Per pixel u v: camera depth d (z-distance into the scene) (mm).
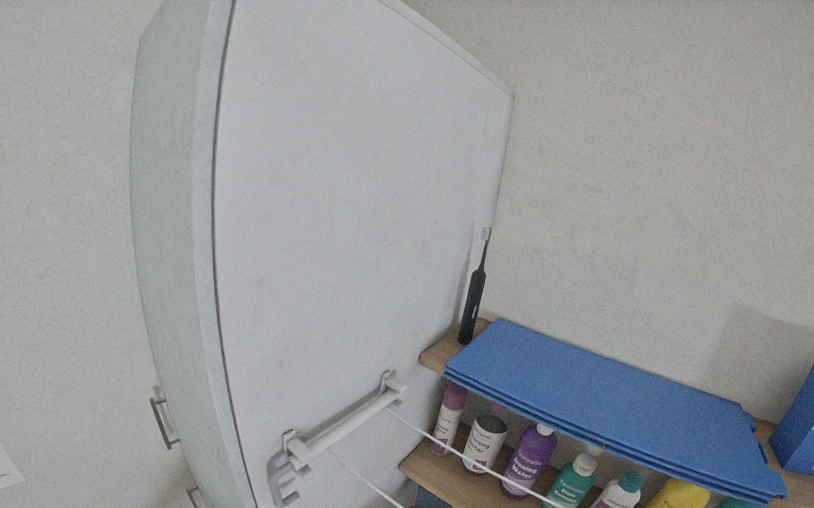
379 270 390
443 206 477
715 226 419
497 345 558
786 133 318
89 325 408
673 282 474
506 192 648
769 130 337
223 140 198
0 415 259
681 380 471
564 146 564
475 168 533
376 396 467
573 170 561
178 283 246
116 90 366
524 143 610
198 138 184
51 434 341
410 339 506
